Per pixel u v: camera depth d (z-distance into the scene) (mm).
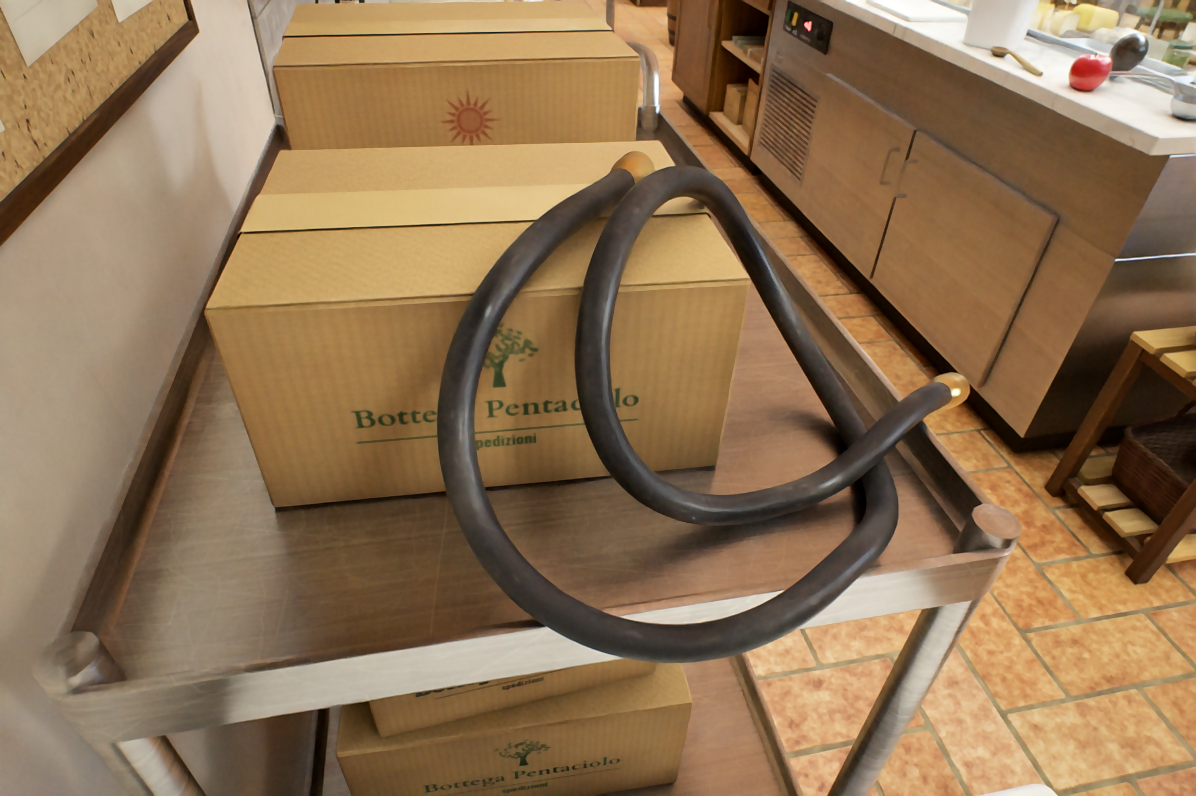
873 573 362
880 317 2562
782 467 451
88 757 458
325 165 464
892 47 2296
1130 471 1739
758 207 3261
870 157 2435
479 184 449
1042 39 2022
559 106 595
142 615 355
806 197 2897
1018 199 1822
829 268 2837
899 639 1547
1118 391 1677
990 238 1930
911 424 433
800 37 2851
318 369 358
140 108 639
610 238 346
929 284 2198
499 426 400
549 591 322
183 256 706
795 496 410
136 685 303
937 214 2130
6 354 417
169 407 454
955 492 425
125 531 382
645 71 902
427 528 403
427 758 616
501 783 667
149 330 612
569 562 388
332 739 751
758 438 472
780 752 734
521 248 340
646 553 395
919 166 2189
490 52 578
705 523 394
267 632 350
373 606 363
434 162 474
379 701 567
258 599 364
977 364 2027
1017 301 1871
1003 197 1871
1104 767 1348
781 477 444
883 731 499
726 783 729
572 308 361
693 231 407
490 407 391
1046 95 1673
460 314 352
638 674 648
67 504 463
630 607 341
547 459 421
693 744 759
